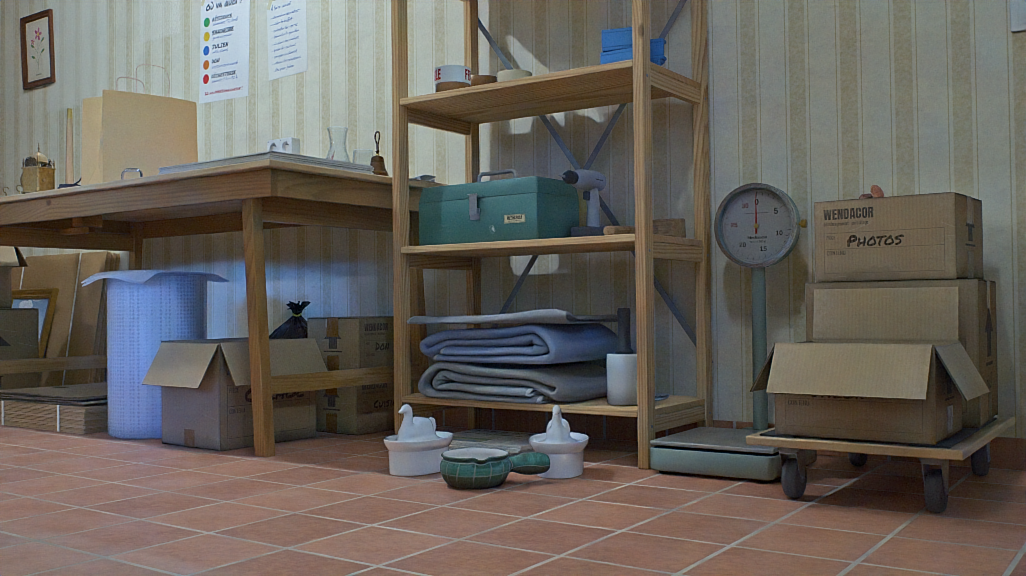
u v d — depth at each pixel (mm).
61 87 4526
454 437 2710
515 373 2536
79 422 3102
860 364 1801
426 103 2769
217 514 1871
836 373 1817
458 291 3183
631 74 2445
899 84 2405
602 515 1829
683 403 2499
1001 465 2259
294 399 2902
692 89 2583
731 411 2647
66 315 4286
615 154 2857
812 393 1822
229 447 2714
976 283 1965
